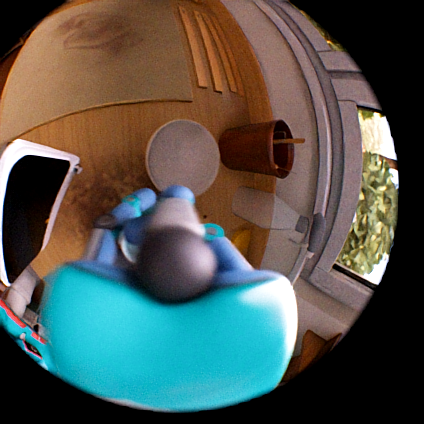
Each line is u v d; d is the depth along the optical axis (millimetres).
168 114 237
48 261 192
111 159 218
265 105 254
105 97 175
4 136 92
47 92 121
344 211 152
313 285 226
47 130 154
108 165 218
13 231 66
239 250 394
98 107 182
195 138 235
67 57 109
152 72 191
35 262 175
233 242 371
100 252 54
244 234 382
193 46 200
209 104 263
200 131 218
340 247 152
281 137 215
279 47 130
